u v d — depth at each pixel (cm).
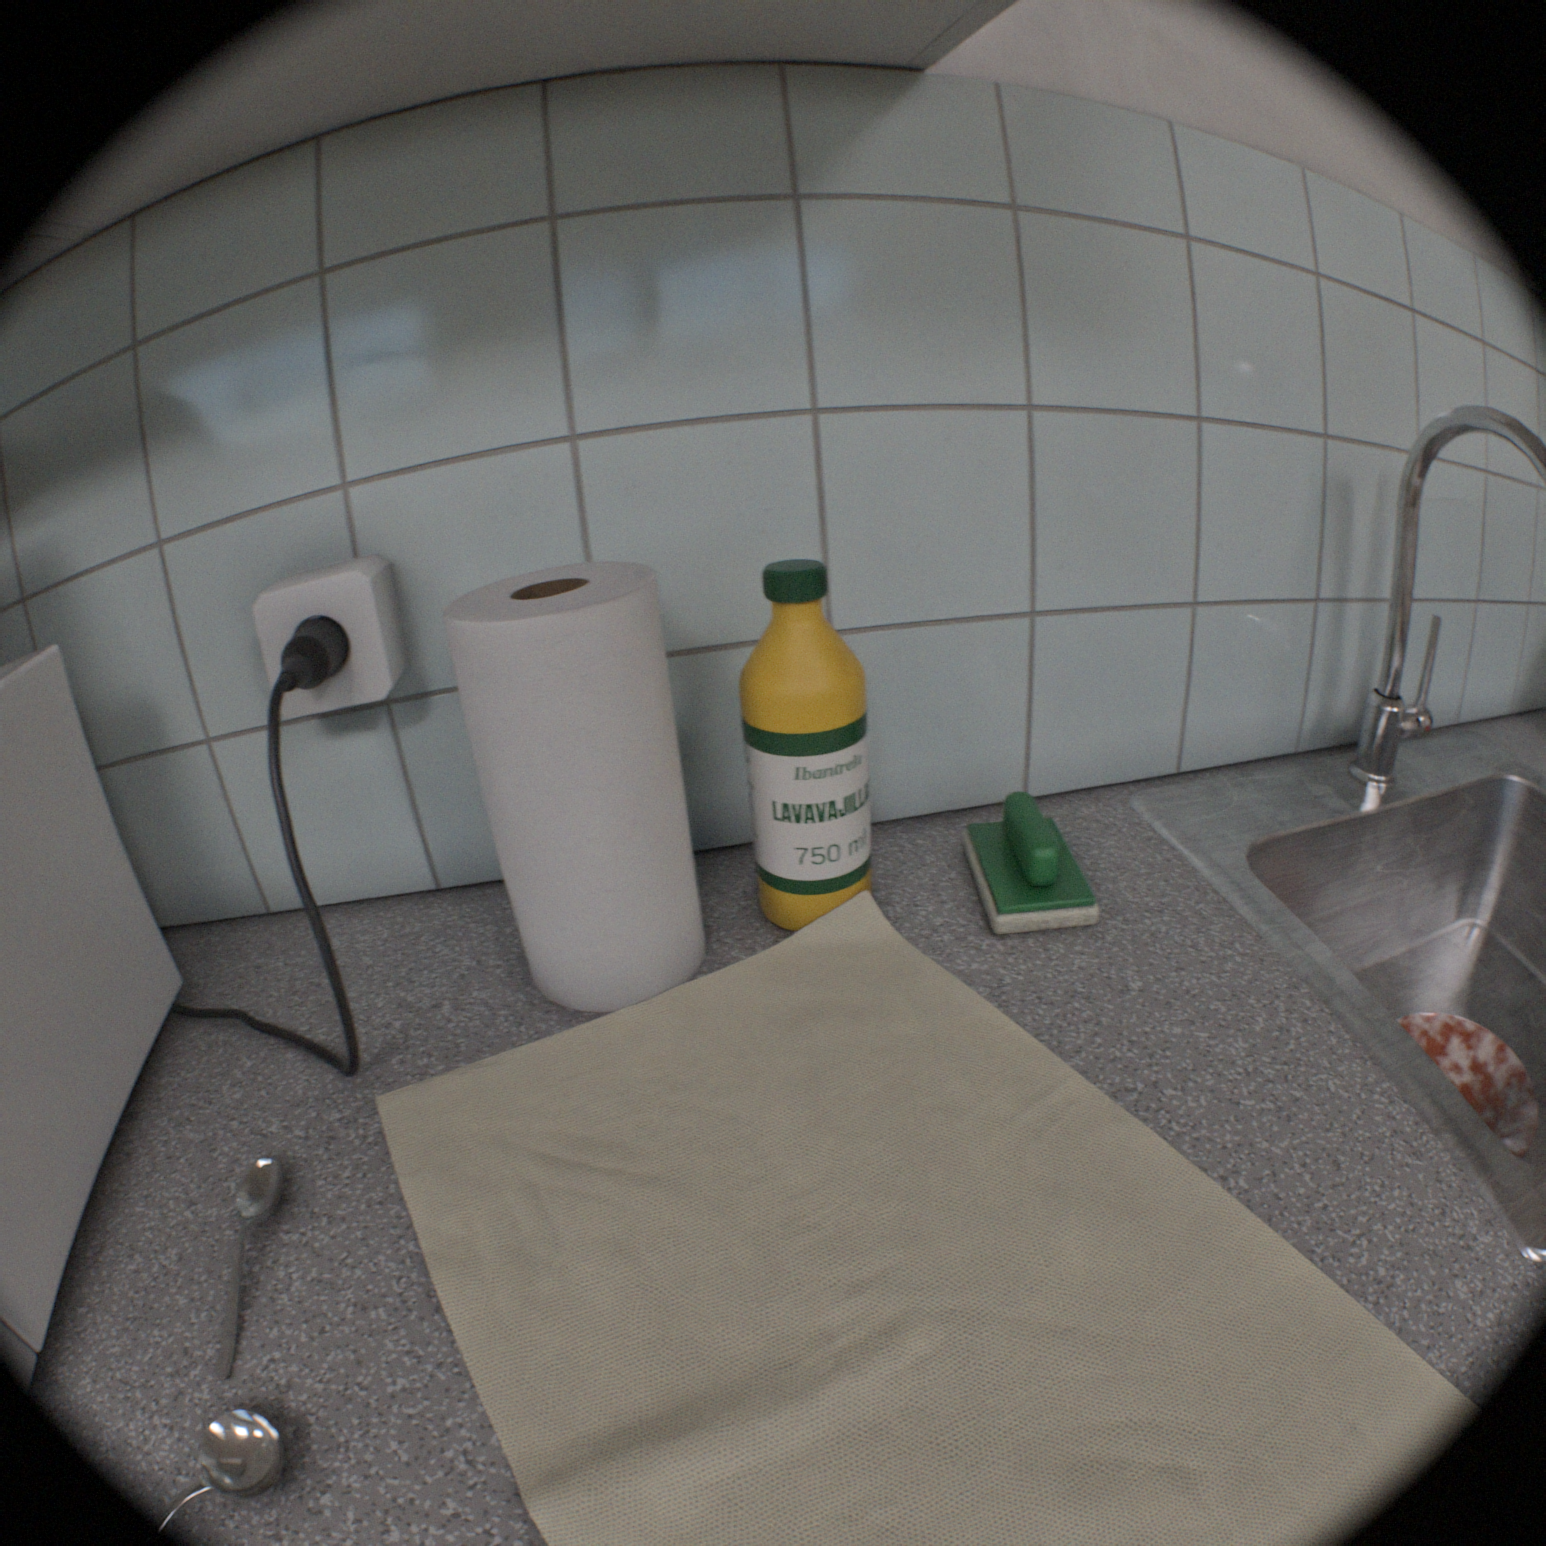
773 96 39.1
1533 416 55.4
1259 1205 31.1
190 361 40.0
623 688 40.9
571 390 47.0
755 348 47.6
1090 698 62.7
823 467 51.9
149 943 46.0
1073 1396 25.0
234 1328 27.7
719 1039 45.7
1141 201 44.6
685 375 47.8
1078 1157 35.8
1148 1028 42.7
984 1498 21.8
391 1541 19.9
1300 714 67.2
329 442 45.3
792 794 48.7
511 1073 44.1
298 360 42.2
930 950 51.1
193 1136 38.9
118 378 38.8
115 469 41.8
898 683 59.6
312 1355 27.6
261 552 47.5
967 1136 38.0
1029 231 45.5
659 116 38.9
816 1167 37.4
